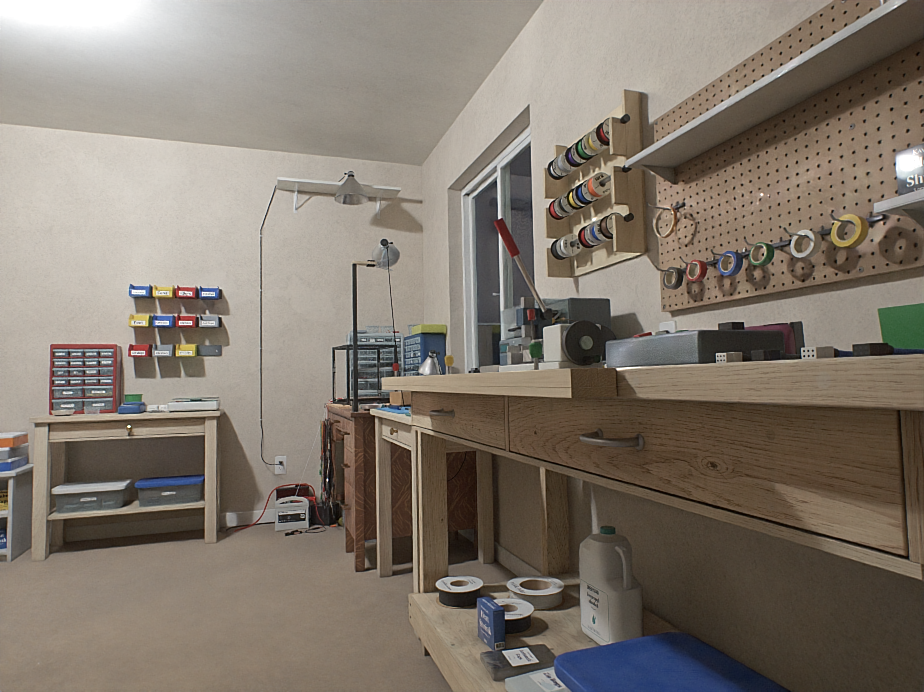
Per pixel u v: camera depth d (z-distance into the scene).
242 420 3.804
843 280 1.182
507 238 1.488
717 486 0.637
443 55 2.848
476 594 1.831
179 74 2.970
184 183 3.780
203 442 3.721
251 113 3.416
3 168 3.467
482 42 2.745
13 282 3.448
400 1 2.436
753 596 1.413
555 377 0.707
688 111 1.589
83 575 2.824
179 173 3.774
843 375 0.424
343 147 3.939
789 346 1.043
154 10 2.460
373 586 2.587
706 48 1.560
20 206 3.483
